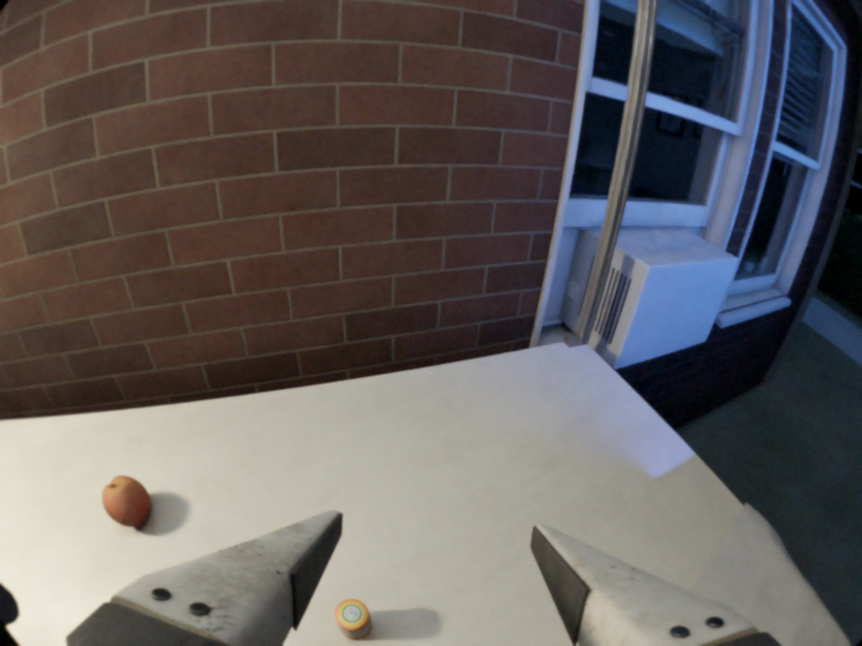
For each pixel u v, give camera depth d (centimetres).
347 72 58.7
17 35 28.8
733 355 172.6
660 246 99.7
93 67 40.9
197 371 76.6
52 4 30.0
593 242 103.1
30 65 33.9
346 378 91.8
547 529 13.7
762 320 169.3
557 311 119.0
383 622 40.9
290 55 53.9
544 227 89.5
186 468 56.9
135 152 51.7
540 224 88.7
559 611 9.8
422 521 54.7
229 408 70.1
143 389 73.4
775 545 46.3
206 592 6.4
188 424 65.1
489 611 43.0
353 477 60.5
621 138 71.8
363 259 78.1
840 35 90.3
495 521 55.2
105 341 64.8
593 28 70.3
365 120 64.3
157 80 47.4
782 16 77.6
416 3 55.7
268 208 66.1
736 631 5.1
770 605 37.1
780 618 34.6
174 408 67.9
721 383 184.2
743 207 115.2
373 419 71.9
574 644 8.3
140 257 60.7
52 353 60.3
